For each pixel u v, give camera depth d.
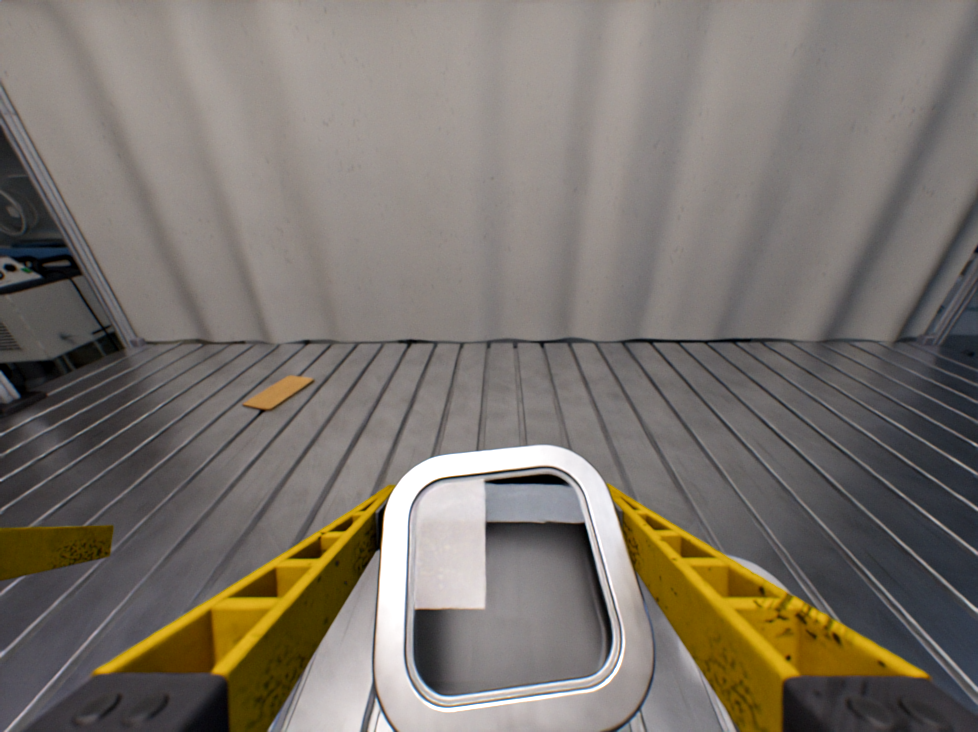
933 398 0.573
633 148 0.621
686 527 0.370
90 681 0.054
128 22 0.570
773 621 0.069
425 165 0.654
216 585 0.325
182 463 0.469
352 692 0.254
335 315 0.793
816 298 0.738
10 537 0.118
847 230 0.674
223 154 0.648
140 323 0.822
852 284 0.722
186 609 0.308
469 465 0.130
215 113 0.621
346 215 0.694
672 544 0.100
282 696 0.069
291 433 0.522
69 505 0.410
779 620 0.069
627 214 0.672
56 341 1.252
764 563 0.334
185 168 0.669
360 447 0.491
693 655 0.078
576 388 0.620
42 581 0.331
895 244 0.693
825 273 0.715
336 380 0.661
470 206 0.680
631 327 0.790
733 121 0.605
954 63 0.556
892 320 0.751
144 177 0.670
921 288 0.717
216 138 0.636
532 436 0.506
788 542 0.352
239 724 0.057
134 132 0.635
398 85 0.603
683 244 0.707
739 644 0.063
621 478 0.433
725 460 0.456
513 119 0.624
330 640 0.284
